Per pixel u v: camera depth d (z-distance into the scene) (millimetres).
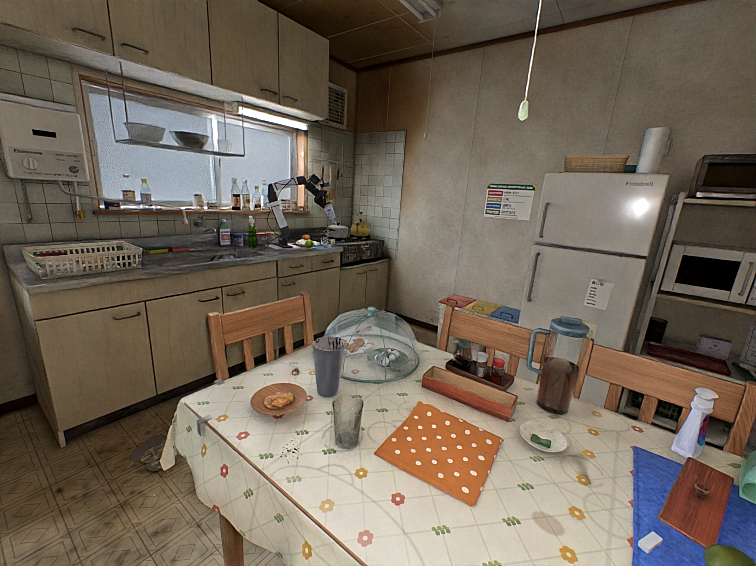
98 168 1929
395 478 661
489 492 643
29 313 1426
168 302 1786
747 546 566
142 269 1701
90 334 1544
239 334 1133
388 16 2229
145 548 1158
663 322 2016
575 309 1849
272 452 706
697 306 2032
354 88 3247
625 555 542
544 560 527
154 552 1148
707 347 1924
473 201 2759
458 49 2612
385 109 3115
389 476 665
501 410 856
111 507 1294
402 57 2877
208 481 740
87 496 1332
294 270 2427
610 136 2146
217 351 1073
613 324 1753
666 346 1978
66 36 1415
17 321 1725
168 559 1129
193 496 1361
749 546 566
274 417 814
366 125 3275
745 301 1634
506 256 2672
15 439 1592
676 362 1807
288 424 793
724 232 1908
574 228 1787
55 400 1492
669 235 1721
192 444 819
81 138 1678
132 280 1621
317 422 806
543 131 2368
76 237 1837
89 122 1859
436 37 2478
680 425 925
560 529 579
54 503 1295
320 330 2777
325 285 2715
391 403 898
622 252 1680
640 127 2051
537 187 2450
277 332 2419
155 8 1632
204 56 1843
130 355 1693
